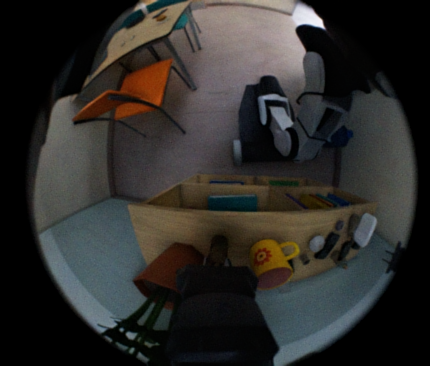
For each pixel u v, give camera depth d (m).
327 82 0.158
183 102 0.972
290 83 0.849
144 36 0.213
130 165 1.126
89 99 0.493
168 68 0.521
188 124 1.013
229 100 0.947
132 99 0.351
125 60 0.724
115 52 0.225
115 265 0.318
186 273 0.132
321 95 0.187
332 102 0.249
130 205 0.286
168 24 0.196
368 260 0.190
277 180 0.956
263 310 0.222
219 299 0.071
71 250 0.217
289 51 0.726
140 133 0.963
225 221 0.272
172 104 0.980
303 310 0.172
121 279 0.264
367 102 0.308
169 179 1.122
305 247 0.276
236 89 0.919
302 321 0.130
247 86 0.761
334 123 0.259
